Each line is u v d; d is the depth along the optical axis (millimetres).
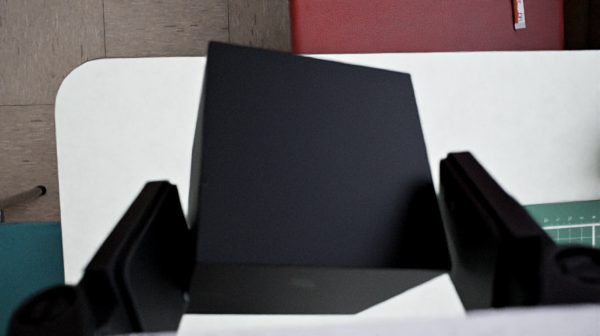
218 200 95
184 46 1063
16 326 71
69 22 1052
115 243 87
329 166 107
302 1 598
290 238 96
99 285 81
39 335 69
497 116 350
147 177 347
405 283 112
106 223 349
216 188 96
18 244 614
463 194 93
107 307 82
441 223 109
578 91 350
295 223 98
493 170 354
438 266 103
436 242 106
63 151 344
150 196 104
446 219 108
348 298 126
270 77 115
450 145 351
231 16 1060
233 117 106
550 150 353
